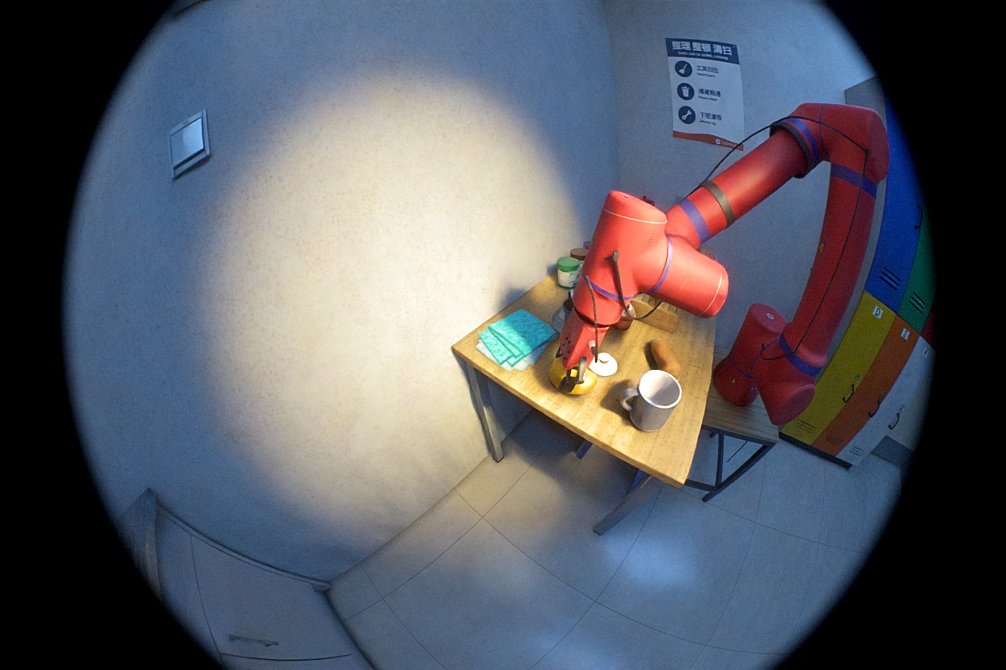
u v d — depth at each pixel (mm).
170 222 137
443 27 356
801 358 271
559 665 281
